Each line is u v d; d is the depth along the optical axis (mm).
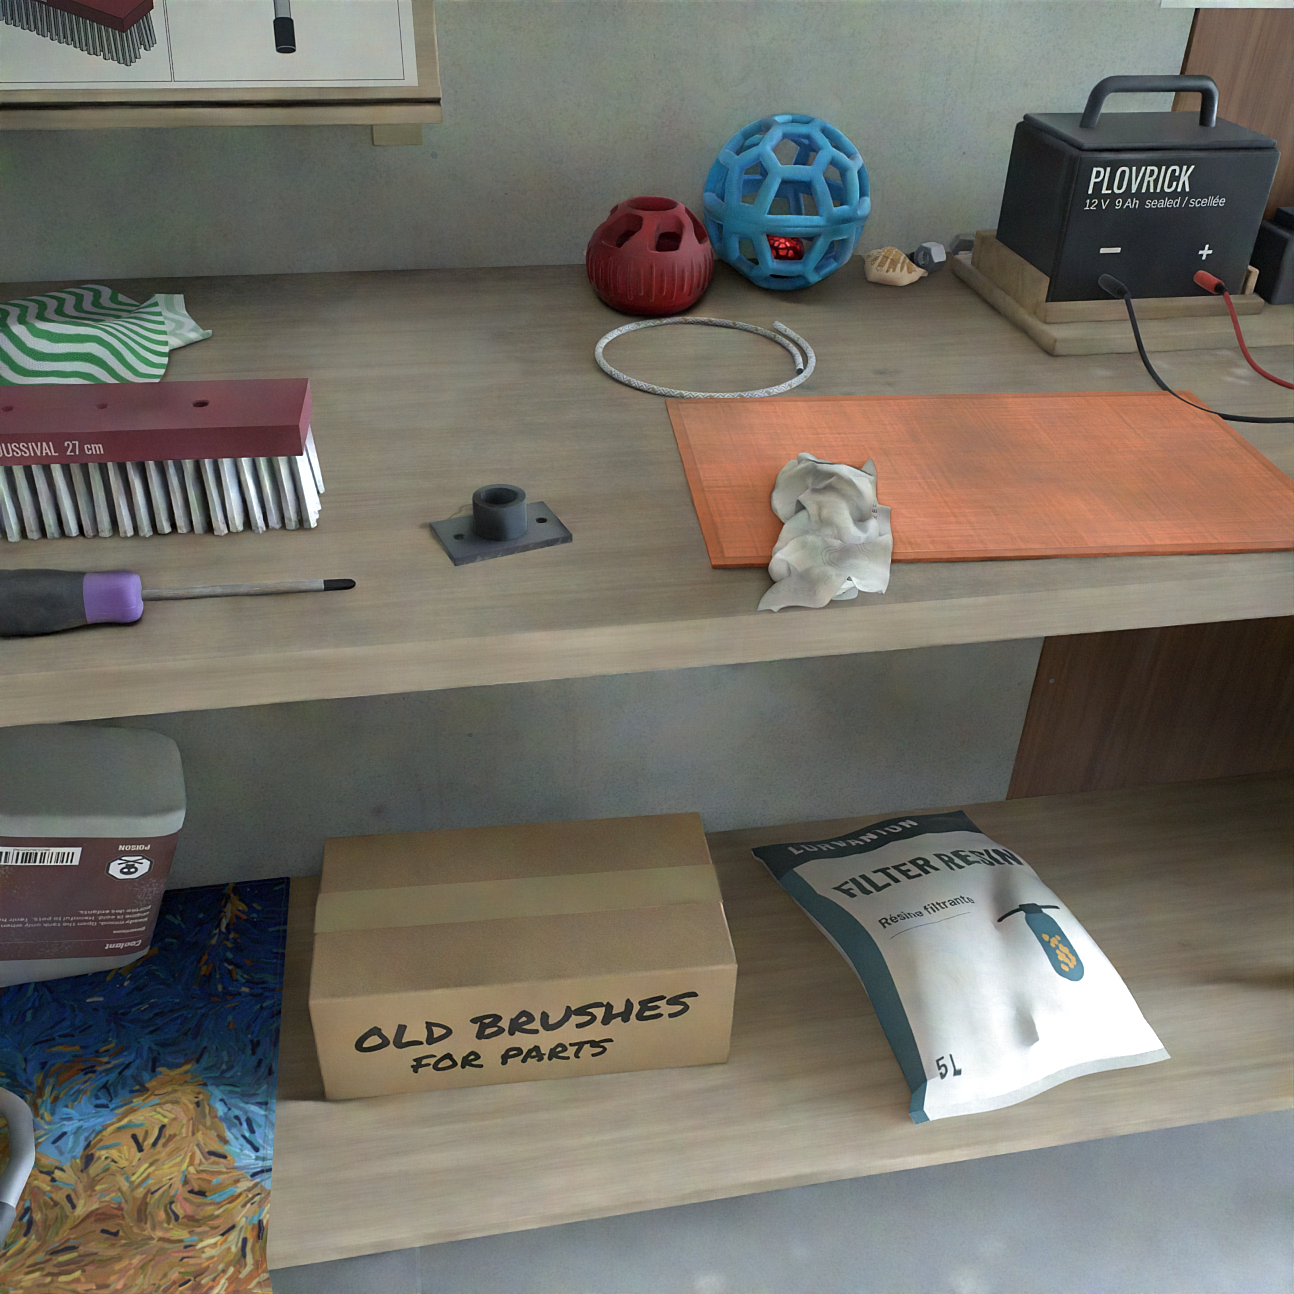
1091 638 1474
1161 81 956
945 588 679
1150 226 965
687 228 975
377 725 1356
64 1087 1132
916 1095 1128
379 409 849
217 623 632
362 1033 1084
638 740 1433
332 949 1103
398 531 714
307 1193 1055
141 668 603
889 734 1498
